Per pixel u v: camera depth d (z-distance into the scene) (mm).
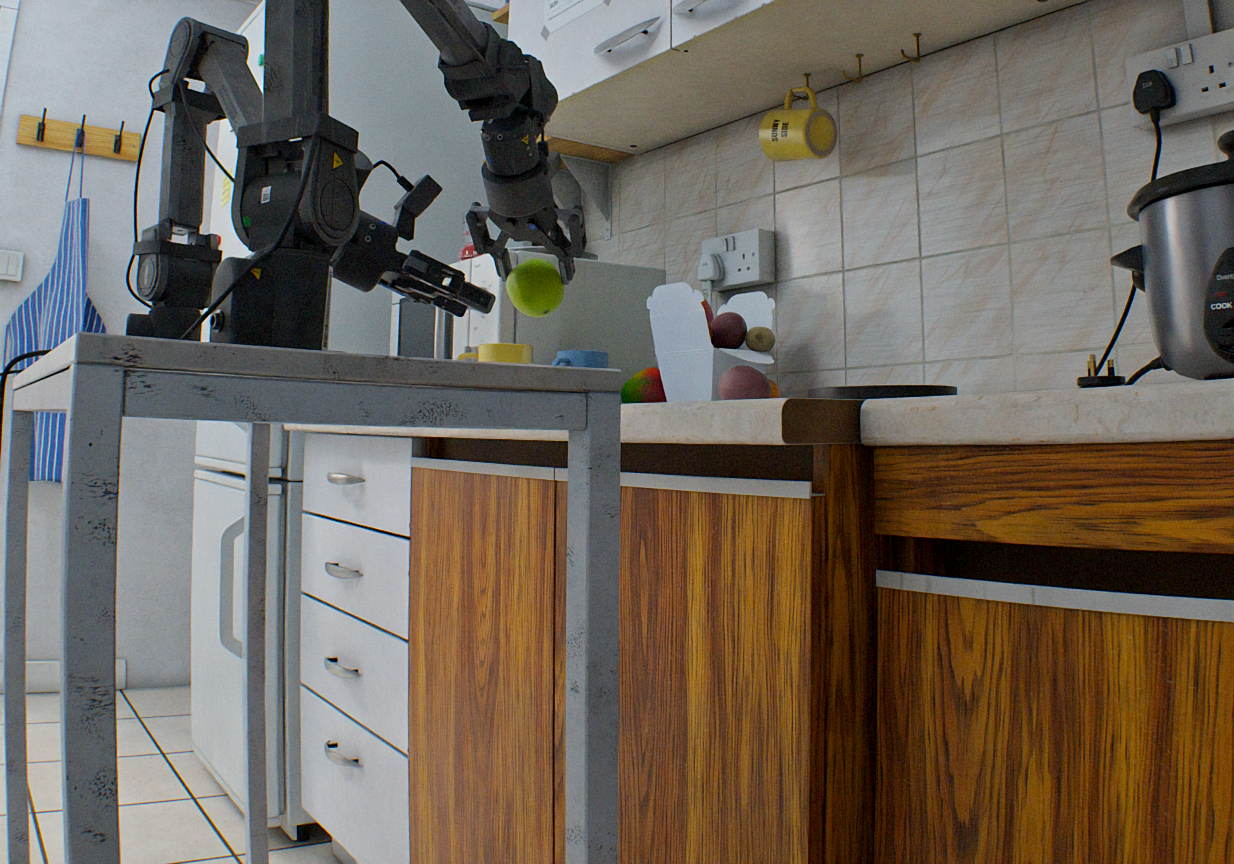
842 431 850
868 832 814
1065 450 709
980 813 717
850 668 825
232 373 537
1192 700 604
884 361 1486
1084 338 1229
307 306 733
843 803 800
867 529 860
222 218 2246
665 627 951
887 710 805
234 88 1095
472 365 623
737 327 1525
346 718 1563
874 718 836
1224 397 610
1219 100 1083
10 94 2773
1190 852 582
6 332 2677
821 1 1308
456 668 1276
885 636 819
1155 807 609
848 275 1564
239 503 1901
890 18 1357
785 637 826
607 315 1712
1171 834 595
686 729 909
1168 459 644
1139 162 1194
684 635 928
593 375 676
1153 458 653
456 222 2162
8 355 2681
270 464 1840
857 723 822
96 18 2964
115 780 457
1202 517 619
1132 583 733
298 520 1855
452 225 2155
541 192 1118
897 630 810
